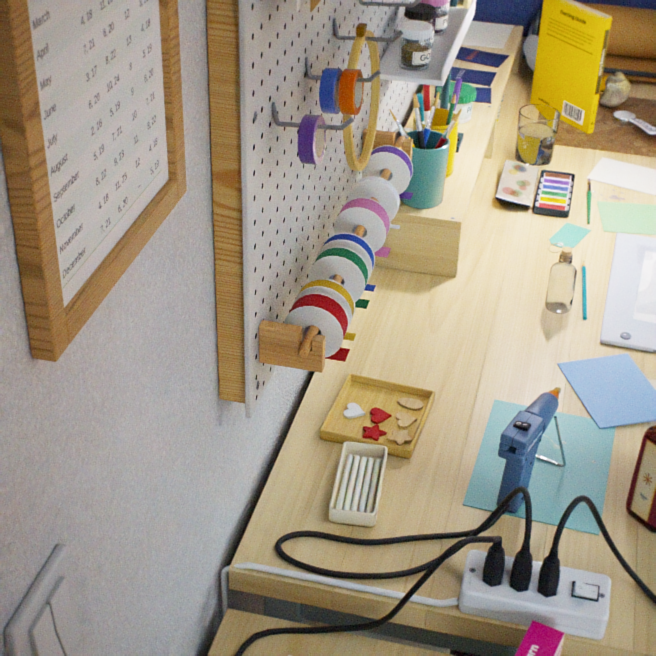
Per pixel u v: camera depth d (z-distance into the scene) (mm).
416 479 1410
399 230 1778
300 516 1351
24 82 635
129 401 931
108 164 787
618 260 1842
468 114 2040
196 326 1077
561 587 1223
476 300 1750
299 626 1278
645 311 1719
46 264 699
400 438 1461
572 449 1462
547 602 1205
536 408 1339
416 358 1621
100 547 918
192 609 1218
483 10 2724
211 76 993
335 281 1203
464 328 1686
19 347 721
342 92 1154
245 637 1263
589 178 2084
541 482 1408
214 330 1137
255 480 1411
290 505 1366
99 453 884
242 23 949
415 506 1370
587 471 1427
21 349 724
